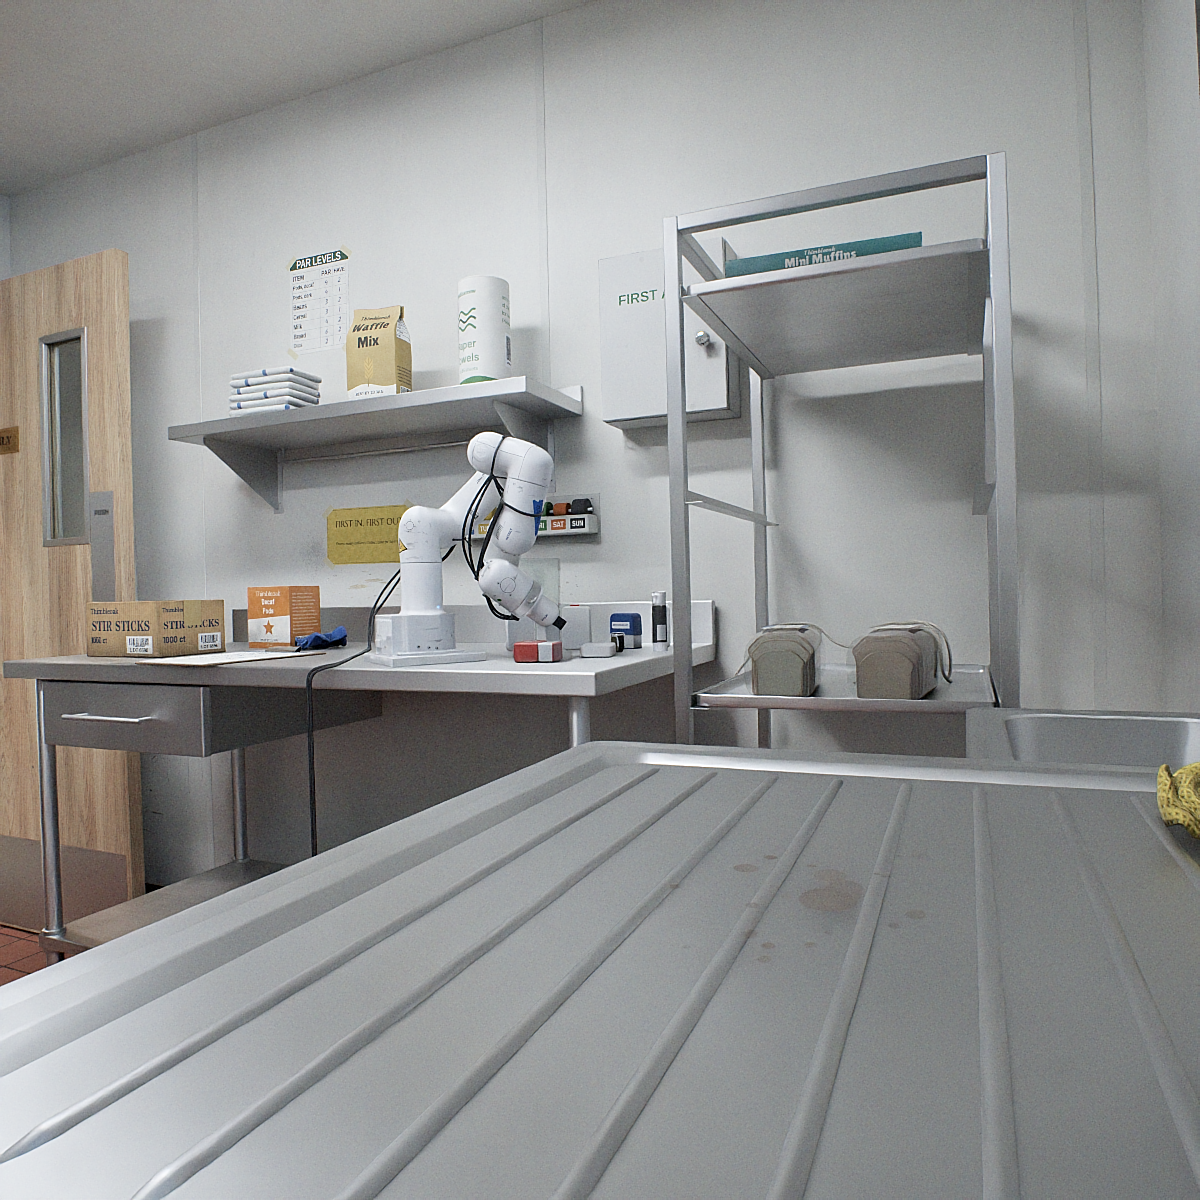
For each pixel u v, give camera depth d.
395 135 2.327
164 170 2.682
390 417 2.073
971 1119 0.212
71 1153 0.205
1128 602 1.660
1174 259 1.465
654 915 0.354
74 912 2.510
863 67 1.838
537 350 2.164
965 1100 0.220
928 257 1.200
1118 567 1.665
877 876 0.385
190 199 2.638
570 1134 0.211
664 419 1.958
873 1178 0.191
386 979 0.300
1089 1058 0.237
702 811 0.517
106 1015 0.272
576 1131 0.212
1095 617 1.681
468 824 0.483
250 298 2.544
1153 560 1.641
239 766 2.473
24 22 2.080
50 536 2.535
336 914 0.362
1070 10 1.677
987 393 1.683
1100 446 1.672
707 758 0.654
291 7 2.073
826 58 1.869
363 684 1.520
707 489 1.994
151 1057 0.250
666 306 1.342
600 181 2.088
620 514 2.082
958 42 1.761
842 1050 0.246
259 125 2.521
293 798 2.508
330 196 2.419
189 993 0.291
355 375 2.115
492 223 2.210
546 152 2.145
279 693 1.885
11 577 2.601
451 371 2.267
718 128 1.968
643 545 2.060
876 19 1.825
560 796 0.564
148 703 1.751
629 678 1.473
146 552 2.736
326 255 2.425
